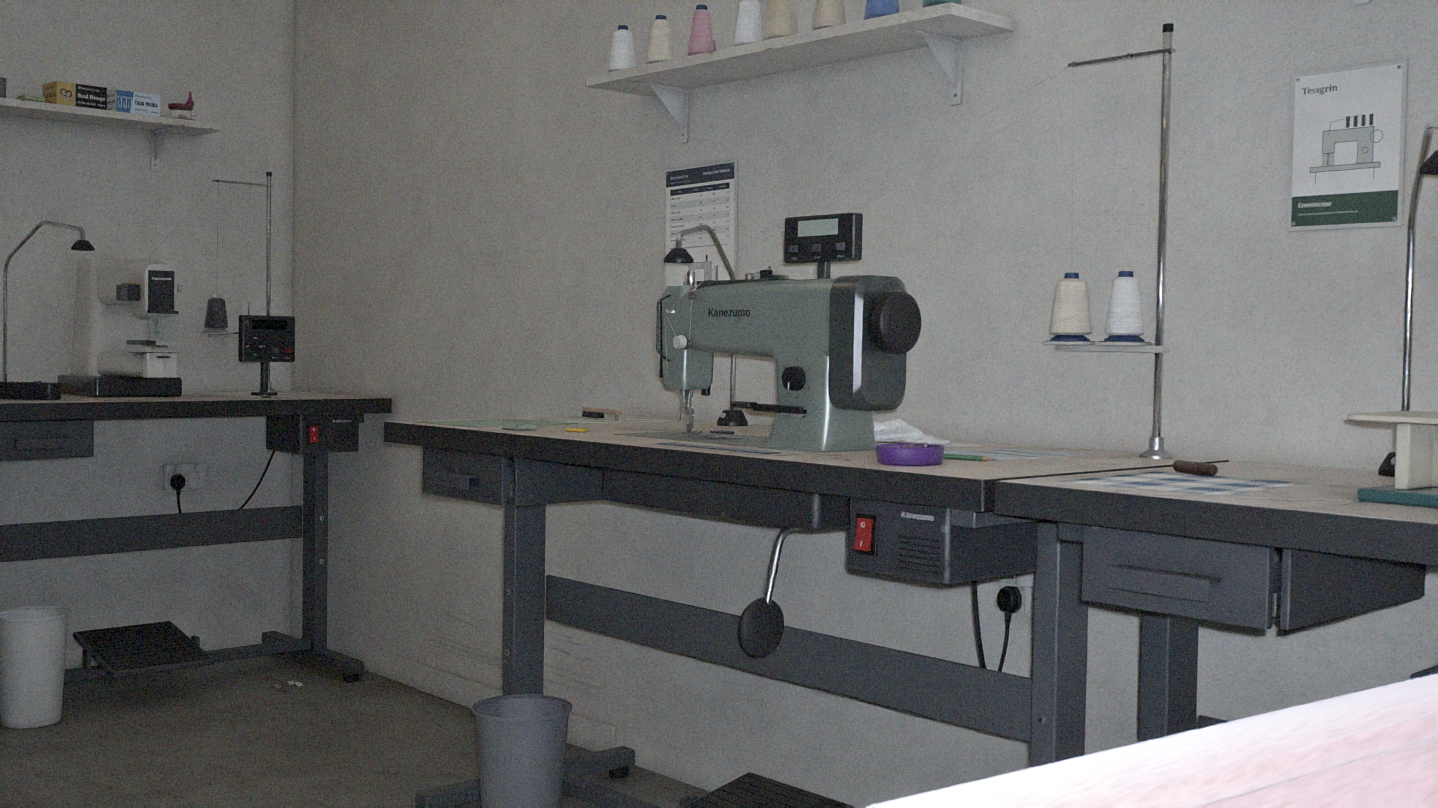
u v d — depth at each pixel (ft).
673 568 10.065
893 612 8.598
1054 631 6.368
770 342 7.372
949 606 8.289
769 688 9.378
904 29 7.907
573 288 10.874
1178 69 7.195
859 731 8.808
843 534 8.886
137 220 13.210
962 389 8.203
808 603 9.112
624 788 9.850
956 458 6.675
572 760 9.859
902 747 8.559
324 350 13.765
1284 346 6.810
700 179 9.792
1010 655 7.981
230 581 13.931
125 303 11.991
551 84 11.049
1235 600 4.955
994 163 8.023
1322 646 6.693
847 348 6.965
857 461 6.477
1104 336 7.522
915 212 8.440
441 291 12.231
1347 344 6.591
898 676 7.352
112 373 12.096
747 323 7.508
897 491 5.997
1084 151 7.598
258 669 13.209
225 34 13.697
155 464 13.403
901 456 6.249
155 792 9.592
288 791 9.661
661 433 8.229
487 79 11.687
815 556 9.062
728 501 7.372
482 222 11.763
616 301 10.496
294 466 14.247
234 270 13.842
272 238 14.087
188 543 12.645
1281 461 6.827
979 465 6.367
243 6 13.805
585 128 10.743
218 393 13.097
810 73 9.047
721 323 7.667
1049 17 7.748
